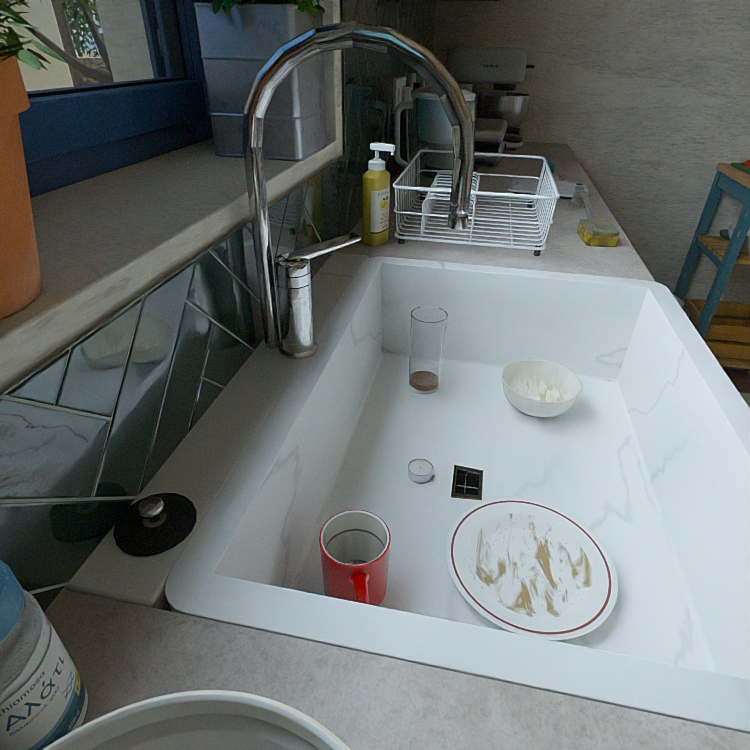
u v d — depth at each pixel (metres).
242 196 0.628
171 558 0.424
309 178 0.839
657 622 0.599
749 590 0.515
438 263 1.000
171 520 0.448
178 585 0.403
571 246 1.101
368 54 1.108
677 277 2.444
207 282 0.553
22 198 0.335
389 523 0.713
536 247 1.017
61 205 0.573
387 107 1.378
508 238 1.137
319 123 0.862
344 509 0.732
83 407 0.393
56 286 0.391
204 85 0.886
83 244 0.470
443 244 1.094
